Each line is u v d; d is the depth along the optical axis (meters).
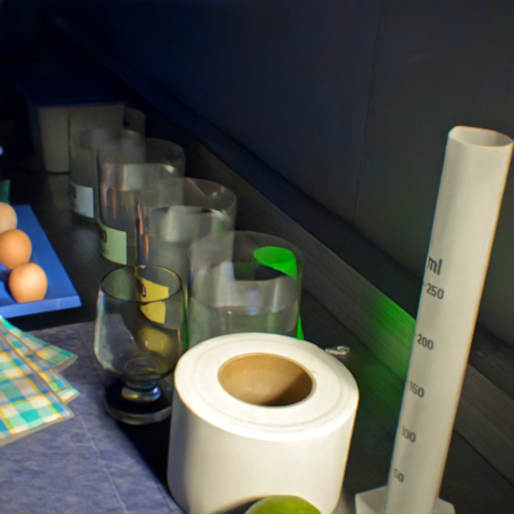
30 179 1.349
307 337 0.947
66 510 0.666
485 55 0.784
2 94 1.811
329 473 0.649
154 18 1.639
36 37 2.401
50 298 0.936
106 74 1.783
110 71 1.750
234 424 0.613
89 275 1.052
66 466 0.714
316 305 1.019
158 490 0.694
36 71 2.024
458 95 0.828
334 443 0.635
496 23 0.765
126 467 0.718
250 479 0.622
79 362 0.862
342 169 1.055
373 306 0.910
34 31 2.771
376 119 0.969
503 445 0.740
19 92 1.835
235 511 0.638
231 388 0.708
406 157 0.924
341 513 0.689
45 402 0.788
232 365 0.696
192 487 0.652
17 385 0.804
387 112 0.946
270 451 0.609
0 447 0.731
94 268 1.071
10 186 1.314
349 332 0.964
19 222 1.123
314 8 1.064
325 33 1.048
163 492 0.692
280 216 1.093
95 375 0.842
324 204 1.111
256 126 1.274
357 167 1.022
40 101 1.322
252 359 0.706
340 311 0.980
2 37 2.351
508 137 0.771
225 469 0.624
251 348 0.712
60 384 0.818
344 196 1.060
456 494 0.720
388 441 0.782
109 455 0.731
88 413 0.783
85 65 1.940
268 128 1.236
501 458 0.745
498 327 0.821
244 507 0.635
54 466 0.713
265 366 0.712
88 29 2.120
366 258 0.966
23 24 2.937
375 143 0.977
